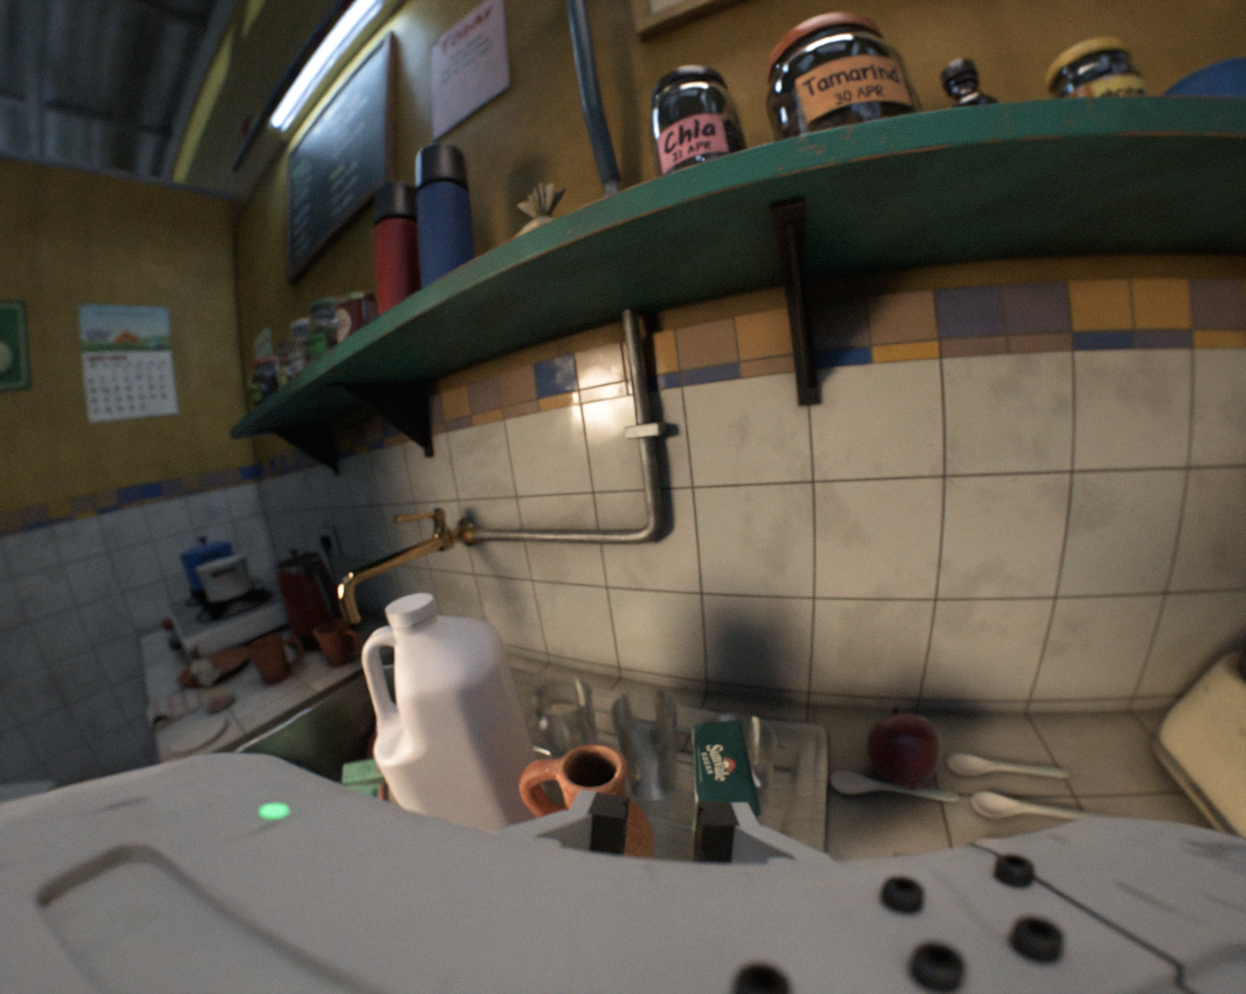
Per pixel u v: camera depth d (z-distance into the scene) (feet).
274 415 2.072
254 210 3.215
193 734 1.477
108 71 3.494
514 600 2.264
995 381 1.019
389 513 2.700
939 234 0.818
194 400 3.472
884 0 0.792
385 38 1.763
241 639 2.592
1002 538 1.104
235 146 3.390
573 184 1.558
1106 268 0.759
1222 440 0.634
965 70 0.582
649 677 1.946
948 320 1.046
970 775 0.983
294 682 2.119
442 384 2.203
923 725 1.034
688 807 1.186
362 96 1.995
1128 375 0.783
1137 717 0.861
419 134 1.887
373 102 1.955
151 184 2.562
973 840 0.770
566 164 1.546
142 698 2.741
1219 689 0.515
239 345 3.917
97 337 2.424
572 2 1.100
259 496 4.243
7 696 1.572
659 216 0.775
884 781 1.086
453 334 1.421
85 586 2.387
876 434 1.252
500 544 2.207
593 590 1.975
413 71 1.797
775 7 0.966
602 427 1.744
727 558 1.617
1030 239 0.757
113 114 4.438
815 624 1.501
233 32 3.243
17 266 1.593
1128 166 0.369
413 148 1.932
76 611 2.281
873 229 0.830
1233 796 0.371
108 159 5.322
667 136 0.872
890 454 1.243
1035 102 0.365
